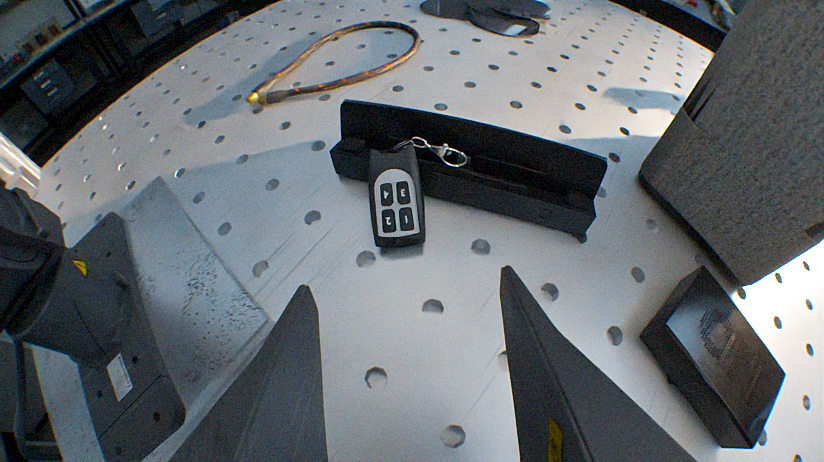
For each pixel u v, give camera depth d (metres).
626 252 0.193
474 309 0.177
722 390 0.117
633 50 0.367
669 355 0.142
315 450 0.077
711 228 0.175
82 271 0.118
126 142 0.274
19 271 0.066
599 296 0.178
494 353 0.163
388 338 0.169
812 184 0.098
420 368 0.160
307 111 0.272
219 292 0.168
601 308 0.174
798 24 0.071
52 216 0.102
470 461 0.134
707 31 0.698
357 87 0.289
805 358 0.136
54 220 0.102
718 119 0.138
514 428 0.142
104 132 0.293
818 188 0.095
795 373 0.132
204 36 2.393
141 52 1.978
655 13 0.851
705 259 0.188
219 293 0.168
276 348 0.070
